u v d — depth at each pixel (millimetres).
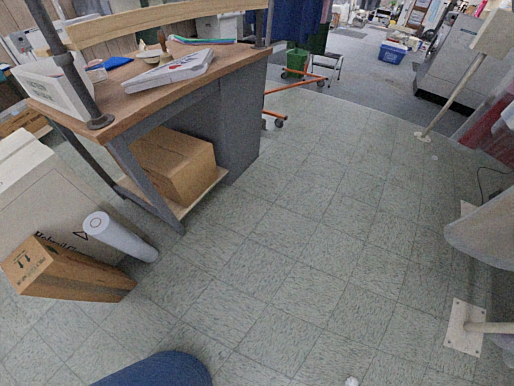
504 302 813
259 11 716
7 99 1529
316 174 1504
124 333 828
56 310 862
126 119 501
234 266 1087
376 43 4593
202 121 1022
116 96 578
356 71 2912
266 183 1452
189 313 918
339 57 2125
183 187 971
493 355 639
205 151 974
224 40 916
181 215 1074
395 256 1088
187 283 1021
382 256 1094
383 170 1532
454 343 718
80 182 676
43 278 490
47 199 585
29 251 516
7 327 753
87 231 664
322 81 2358
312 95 2281
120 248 817
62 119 510
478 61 1064
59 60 313
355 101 2231
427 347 735
